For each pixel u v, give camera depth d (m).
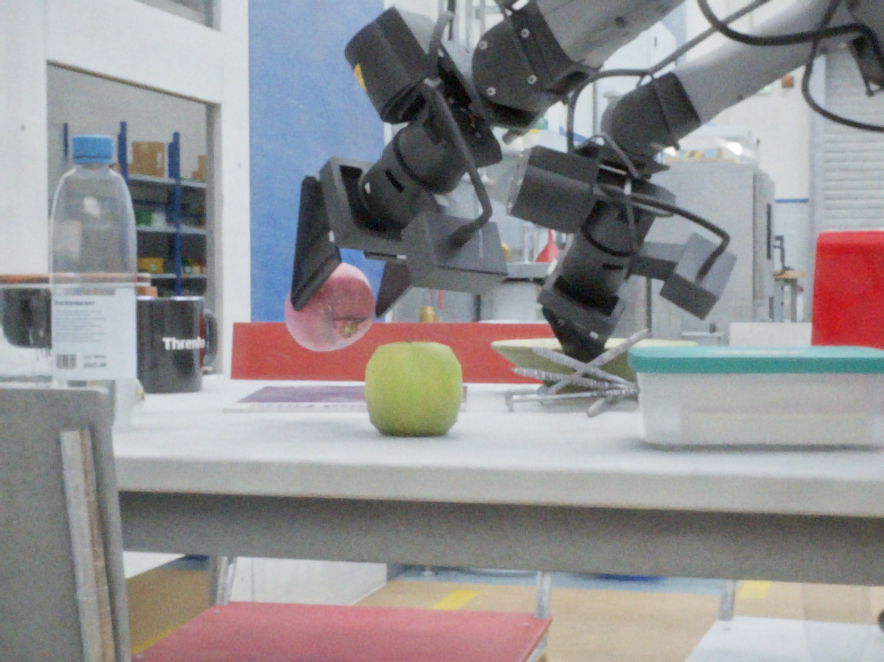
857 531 1.027
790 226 13.754
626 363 1.569
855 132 13.561
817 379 1.171
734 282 6.688
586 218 1.433
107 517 0.861
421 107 1.224
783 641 1.853
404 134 1.213
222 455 1.092
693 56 11.569
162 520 1.152
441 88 1.181
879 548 1.024
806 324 1.971
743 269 6.677
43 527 0.875
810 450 1.114
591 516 1.071
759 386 1.119
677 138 1.433
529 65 1.158
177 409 1.472
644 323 5.423
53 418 0.860
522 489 1.032
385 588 4.558
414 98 1.202
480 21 5.344
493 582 4.642
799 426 1.117
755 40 1.108
